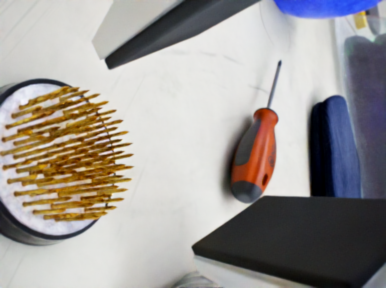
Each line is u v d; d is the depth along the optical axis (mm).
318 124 405
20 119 146
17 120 145
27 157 146
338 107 430
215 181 261
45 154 139
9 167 136
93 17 202
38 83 156
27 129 142
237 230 68
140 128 215
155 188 216
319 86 462
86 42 195
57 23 183
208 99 272
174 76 246
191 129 250
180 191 232
